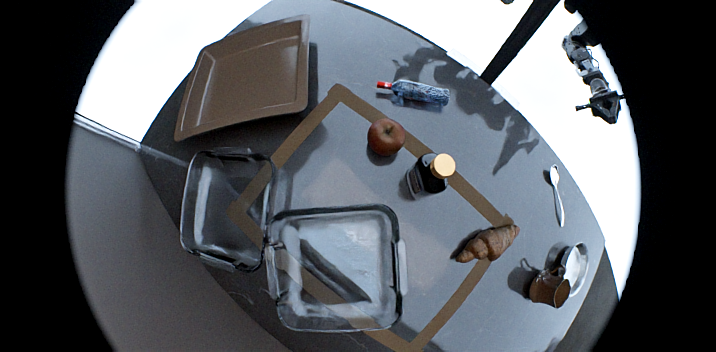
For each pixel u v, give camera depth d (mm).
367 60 441
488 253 334
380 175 400
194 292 297
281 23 409
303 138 417
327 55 448
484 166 394
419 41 447
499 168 392
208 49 418
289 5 495
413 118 414
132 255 217
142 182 382
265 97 427
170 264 297
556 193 375
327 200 397
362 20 465
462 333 344
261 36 432
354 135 414
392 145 347
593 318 888
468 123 409
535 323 328
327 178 403
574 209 364
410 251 377
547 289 283
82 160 175
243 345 279
